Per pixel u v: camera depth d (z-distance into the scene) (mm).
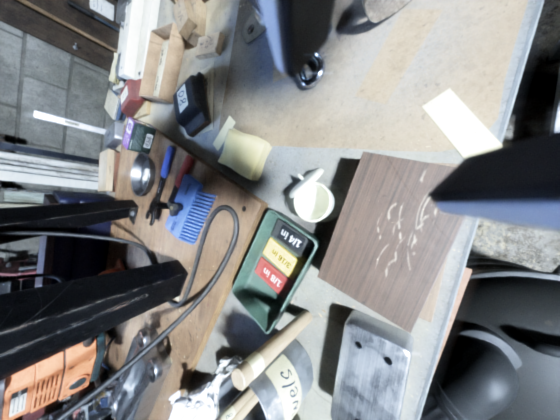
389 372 180
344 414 201
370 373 189
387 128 216
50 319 255
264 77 322
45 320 251
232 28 375
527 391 338
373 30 229
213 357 367
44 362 362
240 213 315
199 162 386
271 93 313
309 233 248
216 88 396
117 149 721
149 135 495
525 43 161
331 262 208
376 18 213
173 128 490
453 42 187
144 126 478
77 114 1433
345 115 243
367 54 231
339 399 205
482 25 176
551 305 353
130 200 556
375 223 185
